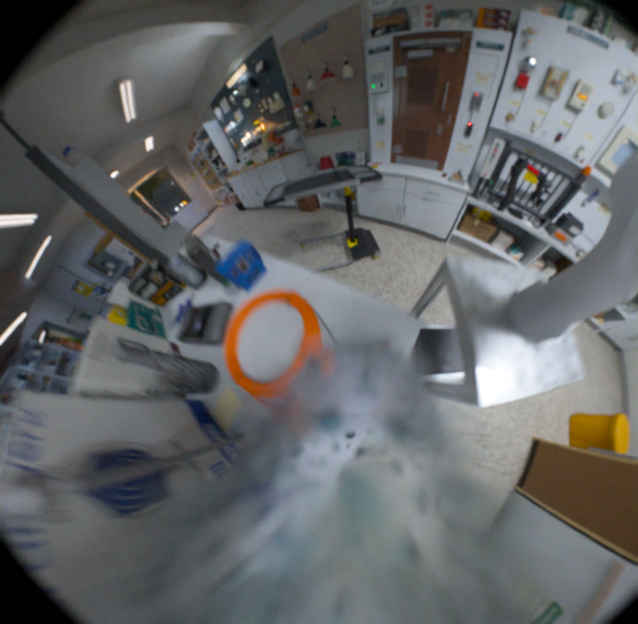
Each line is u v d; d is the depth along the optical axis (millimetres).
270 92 682
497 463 440
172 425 124
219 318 272
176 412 150
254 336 277
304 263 1420
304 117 981
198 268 395
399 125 735
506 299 248
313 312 276
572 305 97
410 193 1041
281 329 275
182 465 85
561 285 115
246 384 215
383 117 718
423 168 977
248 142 1405
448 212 970
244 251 266
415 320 243
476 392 196
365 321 257
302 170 1558
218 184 2871
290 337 264
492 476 409
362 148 1180
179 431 125
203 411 203
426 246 1305
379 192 1181
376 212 1415
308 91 675
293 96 683
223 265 250
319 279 314
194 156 1970
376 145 1003
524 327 200
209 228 2930
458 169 774
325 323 266
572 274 93
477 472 458
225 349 254
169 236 984
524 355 187
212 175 2560
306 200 1757
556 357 157
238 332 282
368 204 1372
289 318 283
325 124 971
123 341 139
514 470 368
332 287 299
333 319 267
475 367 213
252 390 211
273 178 1607
